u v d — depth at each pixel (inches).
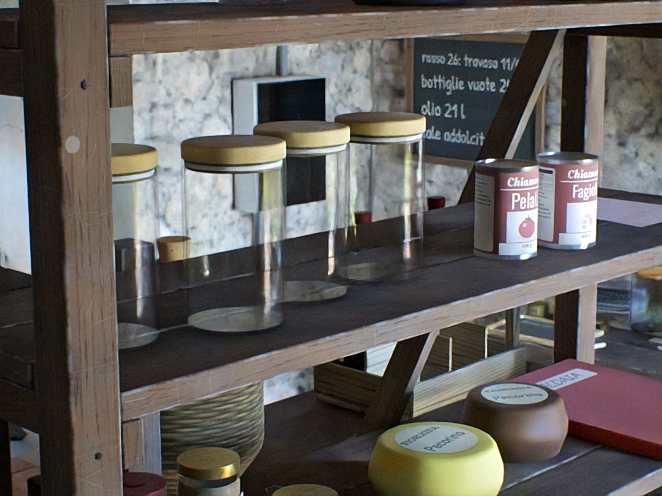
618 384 81.48
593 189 66.39
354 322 53.12
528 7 57.05
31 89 41.93
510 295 58.94
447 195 177.61
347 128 55.55
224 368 47.55
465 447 64.97
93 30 41.60
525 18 56.98
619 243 67.80
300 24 47.85
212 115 164.26
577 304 87.14
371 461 66.08
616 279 161.27
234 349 49.46
